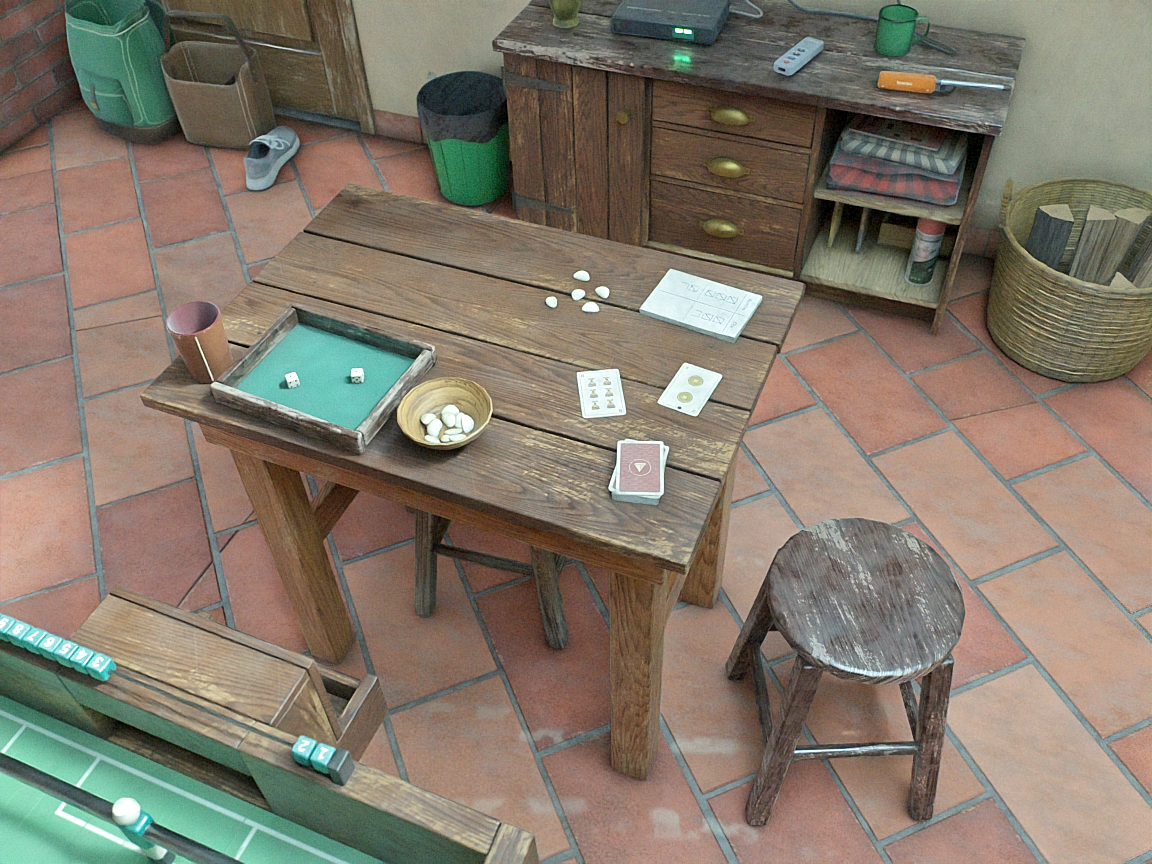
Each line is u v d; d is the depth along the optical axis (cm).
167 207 305.9
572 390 142.1
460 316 153.8
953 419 236.2
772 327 149.7
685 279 156.5
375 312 155.5
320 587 182.4
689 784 179.3
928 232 242.7
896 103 216.2
